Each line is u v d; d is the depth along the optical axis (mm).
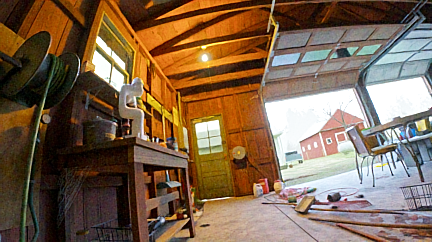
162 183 2160
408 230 659
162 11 2269
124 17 2061
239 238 1295
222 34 3355
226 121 4200
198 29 2849
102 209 1226
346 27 2330
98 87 1222
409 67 3686
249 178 3710
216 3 2620
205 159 4066
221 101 4483
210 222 1922
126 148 854
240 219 1865
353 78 3878
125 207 1468
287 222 1446
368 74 3799
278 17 3511
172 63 3410
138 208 738
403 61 3559
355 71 3756
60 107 1020
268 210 2033
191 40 3113
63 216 807
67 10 1082
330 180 3113
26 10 738
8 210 508
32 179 648
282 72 3569
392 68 3718
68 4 1078
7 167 552
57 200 843
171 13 2413
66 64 733
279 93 4082
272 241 1115
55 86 653
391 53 3135
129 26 2057
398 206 999
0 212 473
